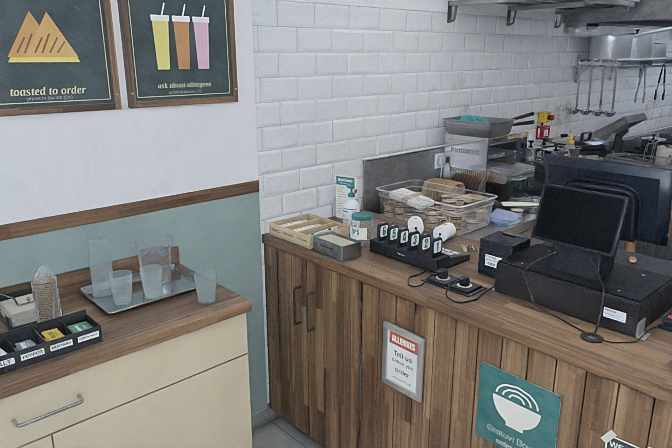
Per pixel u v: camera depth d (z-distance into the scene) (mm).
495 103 3546
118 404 1667
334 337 2272
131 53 1952
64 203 1917
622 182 1711
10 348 1522
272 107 2409
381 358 2125
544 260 1869
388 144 2948
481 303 1809
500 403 1760
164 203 2156
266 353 2671
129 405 1692
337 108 2659
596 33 4247
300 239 2337
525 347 1660
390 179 2993
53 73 1802
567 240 1709
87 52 1857
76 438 1601
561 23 3786
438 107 3167
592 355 1500
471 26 3217
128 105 1988
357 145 2797
